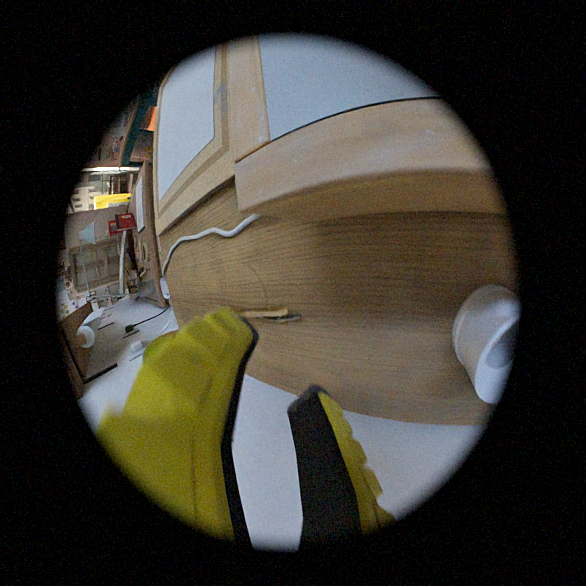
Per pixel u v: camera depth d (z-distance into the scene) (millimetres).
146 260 712
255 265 179
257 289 187
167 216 255
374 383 139
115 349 394
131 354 352
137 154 1899
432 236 88
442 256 87
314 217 104
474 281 75
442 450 94
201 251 232
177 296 334
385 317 121
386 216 102
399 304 113
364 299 127
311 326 161
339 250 128
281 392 245
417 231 93
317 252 139
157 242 703
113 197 3031
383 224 105
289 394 239
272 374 215
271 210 69
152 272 746
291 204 63
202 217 212
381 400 139
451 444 94
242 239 180
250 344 59
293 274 157
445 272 88
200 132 158
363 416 177
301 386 192
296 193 50
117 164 2206
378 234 109
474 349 59
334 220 124
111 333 538
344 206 75
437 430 118
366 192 52
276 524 76
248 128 51
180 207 221
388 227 104
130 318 746
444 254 85
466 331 72
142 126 2375
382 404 139
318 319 155
